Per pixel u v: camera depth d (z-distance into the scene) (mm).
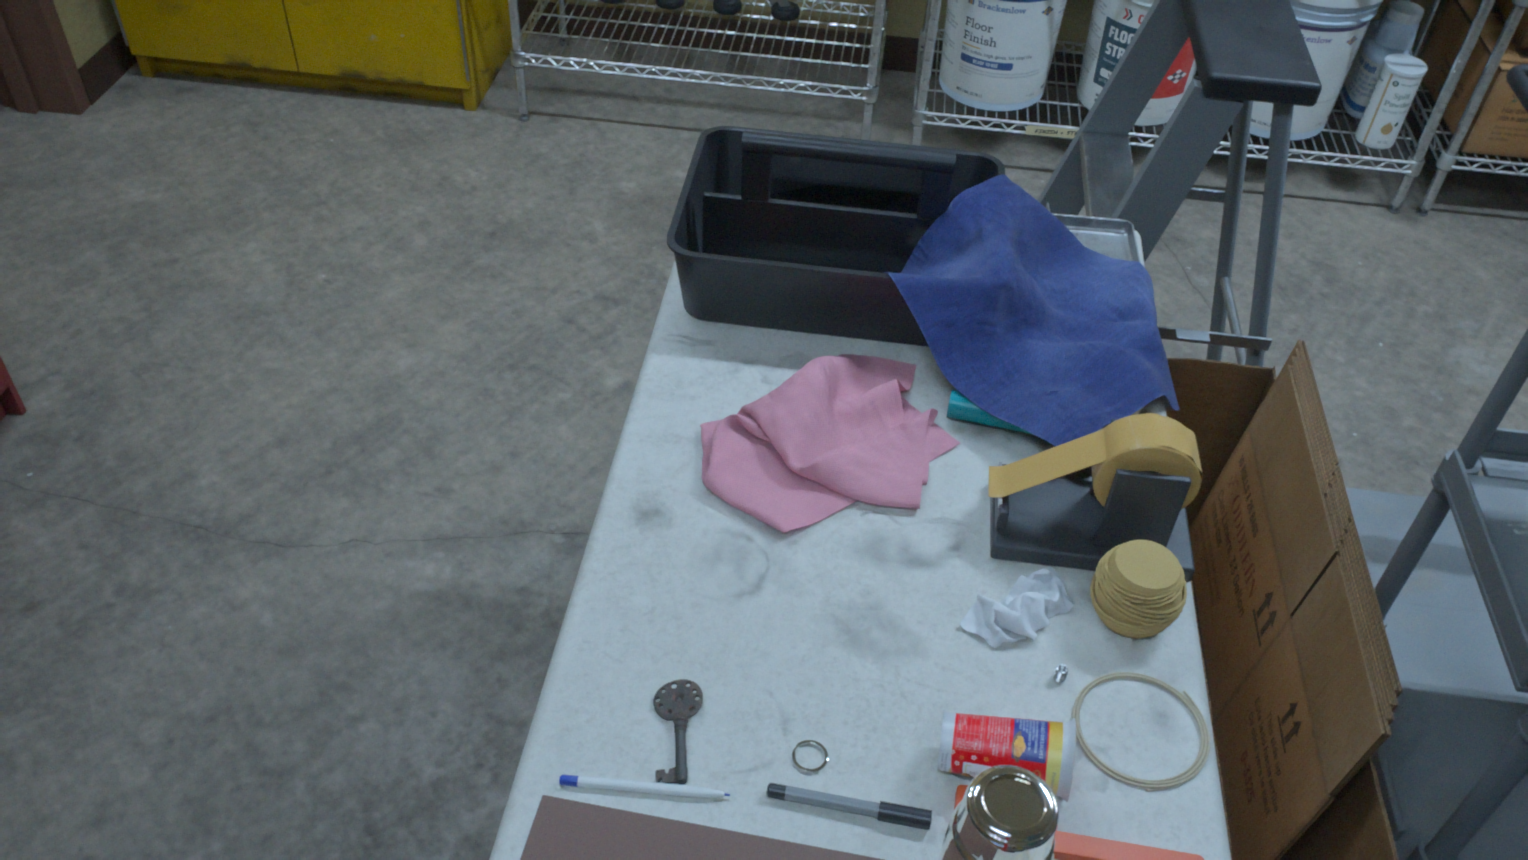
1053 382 1407
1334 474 1645
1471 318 2833
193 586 2145
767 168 1520
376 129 3217
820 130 3302
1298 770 1526
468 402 2501
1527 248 3042
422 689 2016
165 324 2634
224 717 1964
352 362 2573
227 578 2161
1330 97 3009
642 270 2835
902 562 1276
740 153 1672
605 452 2416
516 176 3088
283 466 2355
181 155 3094
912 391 1463
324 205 2967
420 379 2544
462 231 2914
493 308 2716
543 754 1101
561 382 2555
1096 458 1225
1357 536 1565
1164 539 1254
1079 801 1090
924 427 1405
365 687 2014
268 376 2532
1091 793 1096
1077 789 1098
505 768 1920
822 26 3496
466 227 2926
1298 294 2871
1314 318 2809
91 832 1819
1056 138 3322
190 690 1997
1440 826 1701
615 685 1156
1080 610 1241
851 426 1407
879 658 1189
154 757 1910
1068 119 3396
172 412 2447
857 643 1201
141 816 1840
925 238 1536
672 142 3230
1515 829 1703
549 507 2308
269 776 1895
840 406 1420
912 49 3503
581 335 2664
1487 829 1701
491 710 1993
